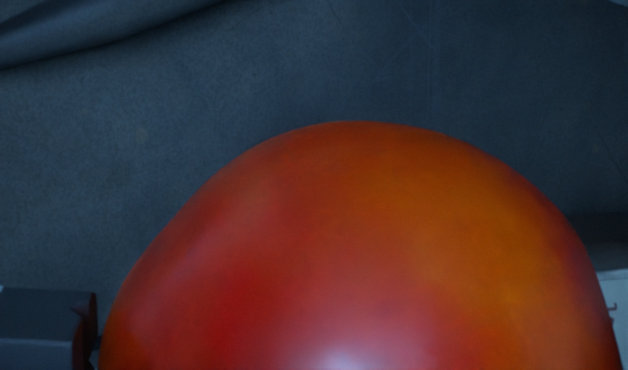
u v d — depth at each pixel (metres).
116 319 0.183
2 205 0.418
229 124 0.446
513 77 0.496
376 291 0.166
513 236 0.174
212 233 0.175
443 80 0.482
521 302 0.170
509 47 0.491
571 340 0.172
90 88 0.420
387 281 0.167
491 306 0.168
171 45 0.429
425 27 0.472
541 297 0.171
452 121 0.489
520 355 0.168
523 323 0.169
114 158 0.431
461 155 0.182
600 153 0.526
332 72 0.459
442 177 0.177
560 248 0.178
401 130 0.186
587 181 0.527
